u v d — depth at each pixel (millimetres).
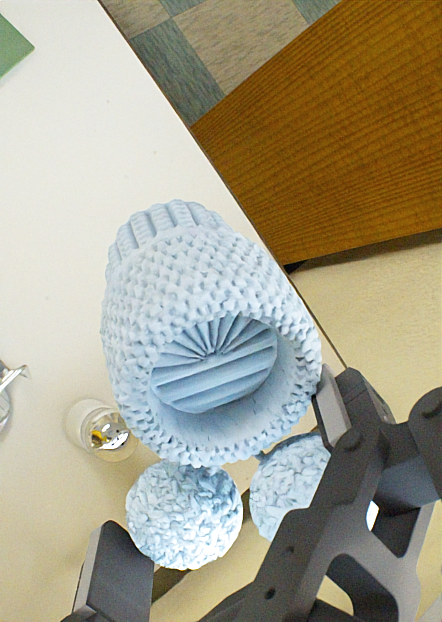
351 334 789
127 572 186
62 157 473
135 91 496
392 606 123
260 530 172
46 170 468
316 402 161
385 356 672
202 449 164
